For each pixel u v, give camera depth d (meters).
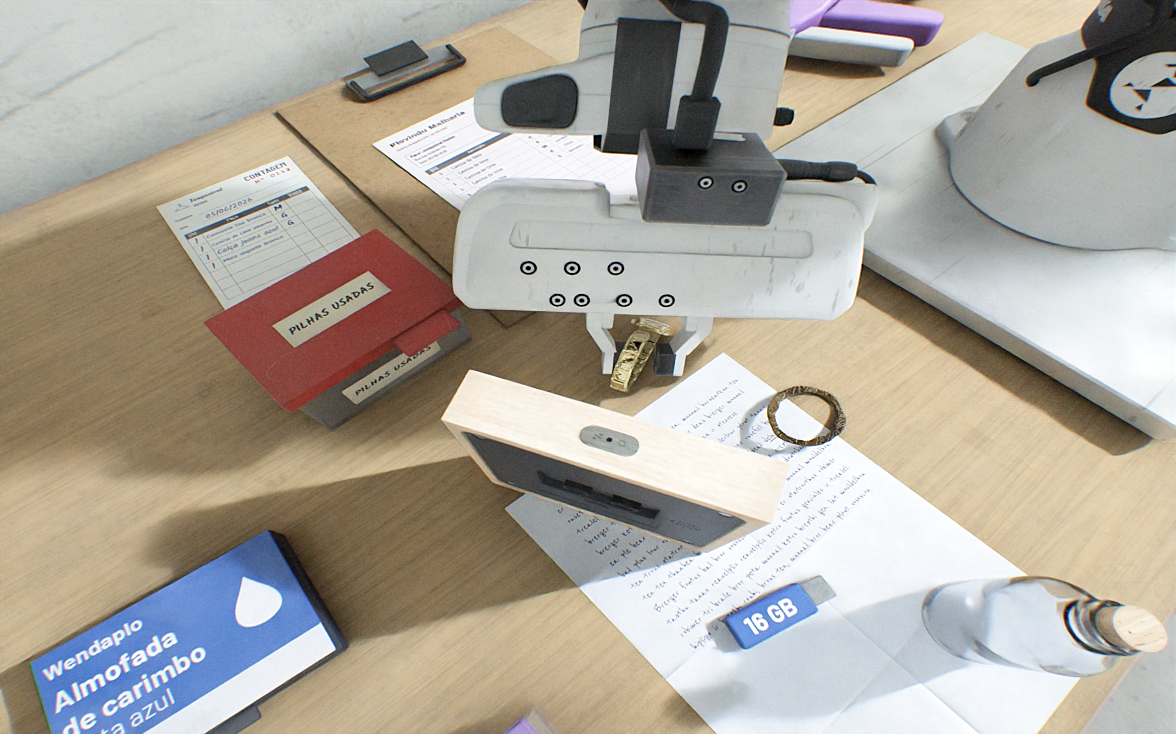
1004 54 0.480
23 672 0.272
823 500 0.306
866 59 0.493
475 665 0.269
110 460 0.328
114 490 0.318
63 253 0.414
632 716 0.257
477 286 0.287
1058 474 0.311
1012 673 0.262
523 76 0.230
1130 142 0.311
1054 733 0.250
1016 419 0.328
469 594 0.285
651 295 0.290
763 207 0.186
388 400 0.344
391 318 0.305
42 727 0.260
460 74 0.512
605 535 0.299
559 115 0.235
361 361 0.296
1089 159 0.328
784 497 0.307
